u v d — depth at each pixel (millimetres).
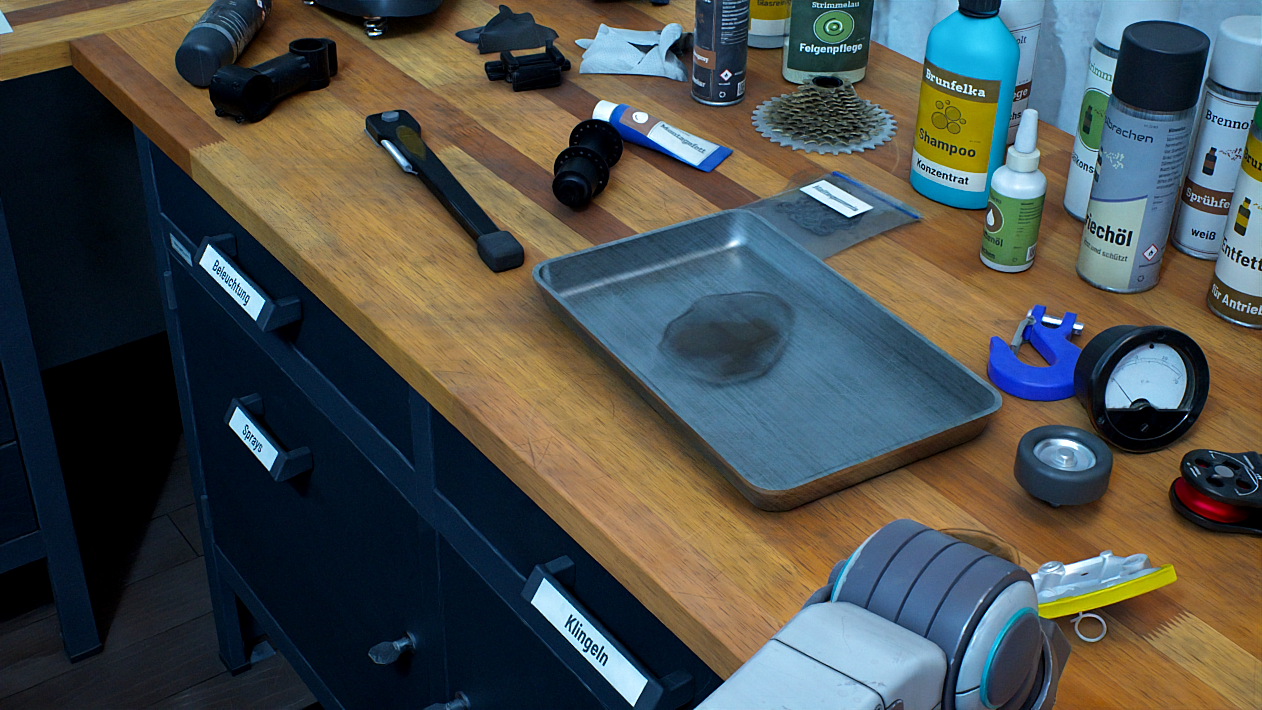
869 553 633
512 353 1206
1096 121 1342
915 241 1358
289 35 1702
